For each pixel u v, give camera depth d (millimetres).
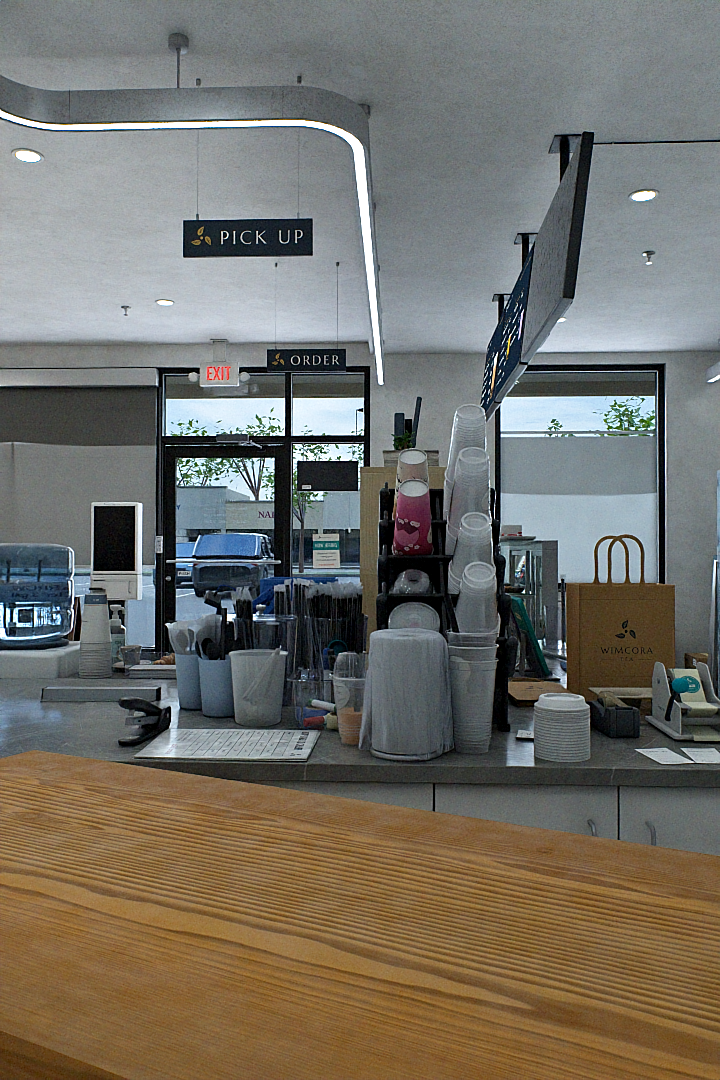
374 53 2725
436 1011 510
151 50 2712
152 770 1066
